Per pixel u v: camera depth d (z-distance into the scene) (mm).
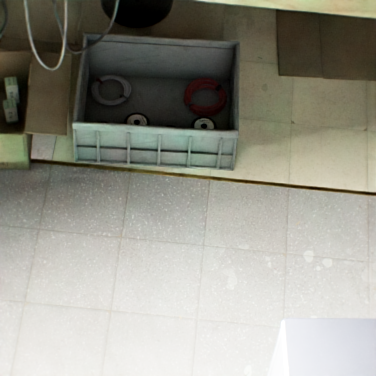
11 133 2542
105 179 2667
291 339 1032
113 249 2556
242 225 2614
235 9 3014
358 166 2732
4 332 2419
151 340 2428
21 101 2783
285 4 2029
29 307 2458
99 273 2517
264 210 2642
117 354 2404
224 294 2505
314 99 2847
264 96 2844
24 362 2381
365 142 2776
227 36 2955
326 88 2871
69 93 2813
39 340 2413
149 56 2768
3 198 2619
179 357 2409
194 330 2448
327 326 1042
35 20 2949
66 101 2611
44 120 2567
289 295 2513
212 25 2975
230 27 2975
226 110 2790
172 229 2596
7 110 2696
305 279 2539
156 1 2872
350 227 2628
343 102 2847
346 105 2842
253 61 2910
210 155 2637
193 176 2686
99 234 2577
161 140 2603
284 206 2652
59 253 2542
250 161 2722
